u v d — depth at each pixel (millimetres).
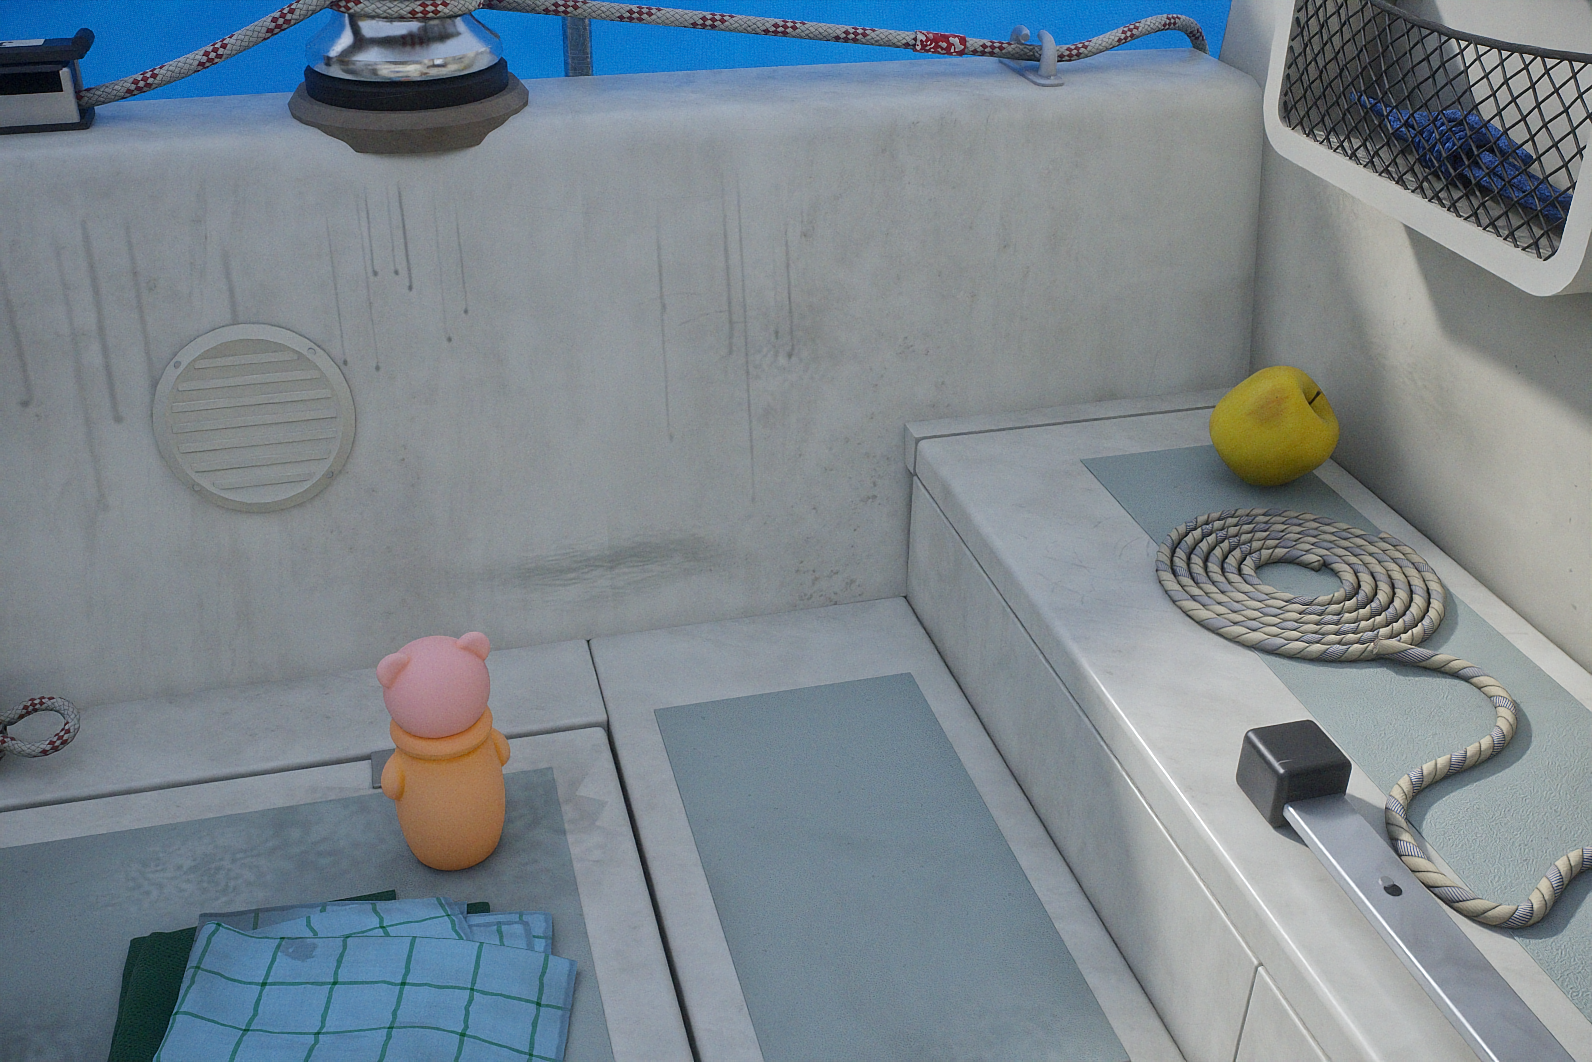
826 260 1064
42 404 954
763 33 1075
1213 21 1548
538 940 834
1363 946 676
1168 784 775
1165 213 1123
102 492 980
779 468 1102
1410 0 943
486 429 1036
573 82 1072
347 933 818
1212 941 746
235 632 1032
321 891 874
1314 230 1077
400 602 1057
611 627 1105
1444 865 722
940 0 1428
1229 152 1122
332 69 955
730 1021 800
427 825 862
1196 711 823
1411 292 981
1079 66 1142
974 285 1099
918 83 1088
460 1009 774
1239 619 886
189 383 967
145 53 1193
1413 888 682
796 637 1108
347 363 998
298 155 954
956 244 1086
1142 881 816
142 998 763
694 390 1067
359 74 949
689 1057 782
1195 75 1127
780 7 1380
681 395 1066
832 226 1058
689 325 1052
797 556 1127
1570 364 852
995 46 1105
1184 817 760
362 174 964
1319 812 726
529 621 1086
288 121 977
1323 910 695
